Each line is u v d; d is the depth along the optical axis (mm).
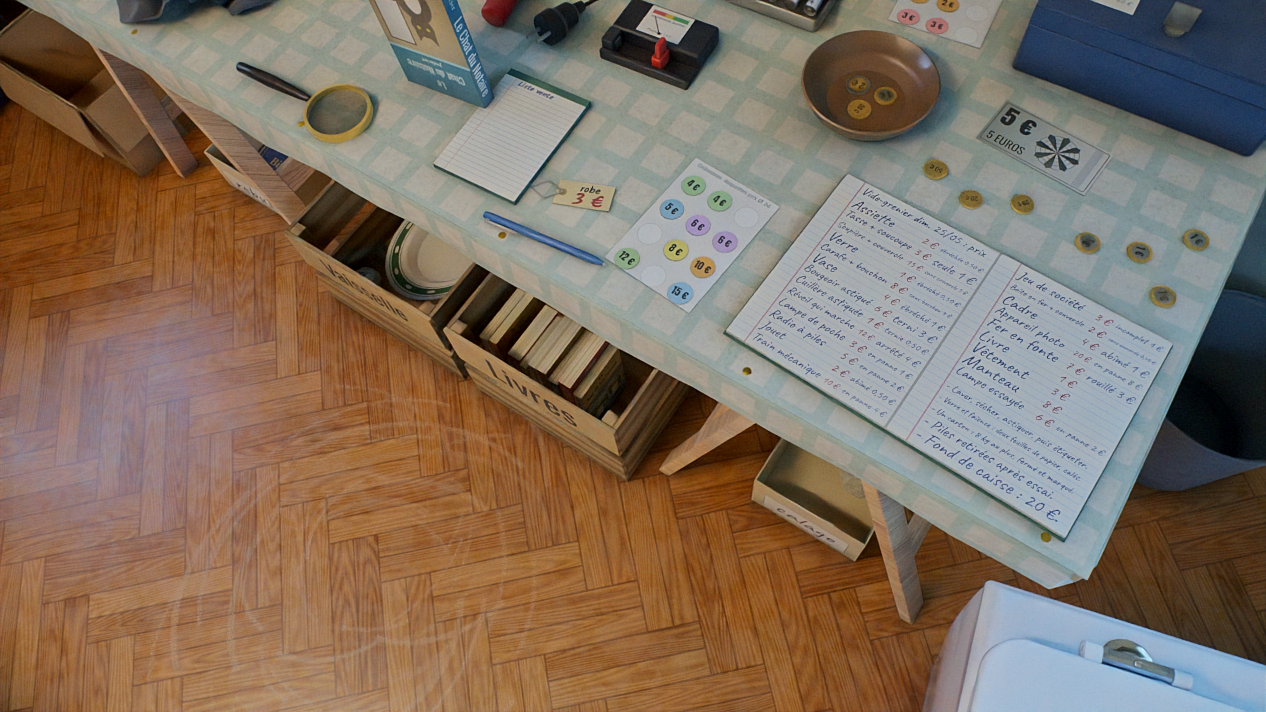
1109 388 760
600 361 1454
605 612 1449
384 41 1009
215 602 1504
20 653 1490
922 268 824
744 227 864
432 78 948
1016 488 729
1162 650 826
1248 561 1406
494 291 1491
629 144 920
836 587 1438
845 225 850
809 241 845
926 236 838
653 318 830
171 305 1769
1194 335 782
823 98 915
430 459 1586
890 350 791
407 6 855
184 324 1748
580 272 858
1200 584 1396
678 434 1571
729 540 1484
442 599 1478
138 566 1541
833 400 780
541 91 950
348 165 937
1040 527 720
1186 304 796
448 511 1542
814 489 1507
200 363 1707
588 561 1487
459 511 1541
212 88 999
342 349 1696
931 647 1388
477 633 1450
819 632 1410
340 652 1453
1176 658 822
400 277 1651
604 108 943
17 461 1646
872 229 846
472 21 1012
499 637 1444
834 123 867
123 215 1877
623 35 966
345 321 1722
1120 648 827
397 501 1557
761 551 1472
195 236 1838
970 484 739
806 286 825
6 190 1932
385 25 906
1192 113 850
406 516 1544
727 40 971
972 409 761
